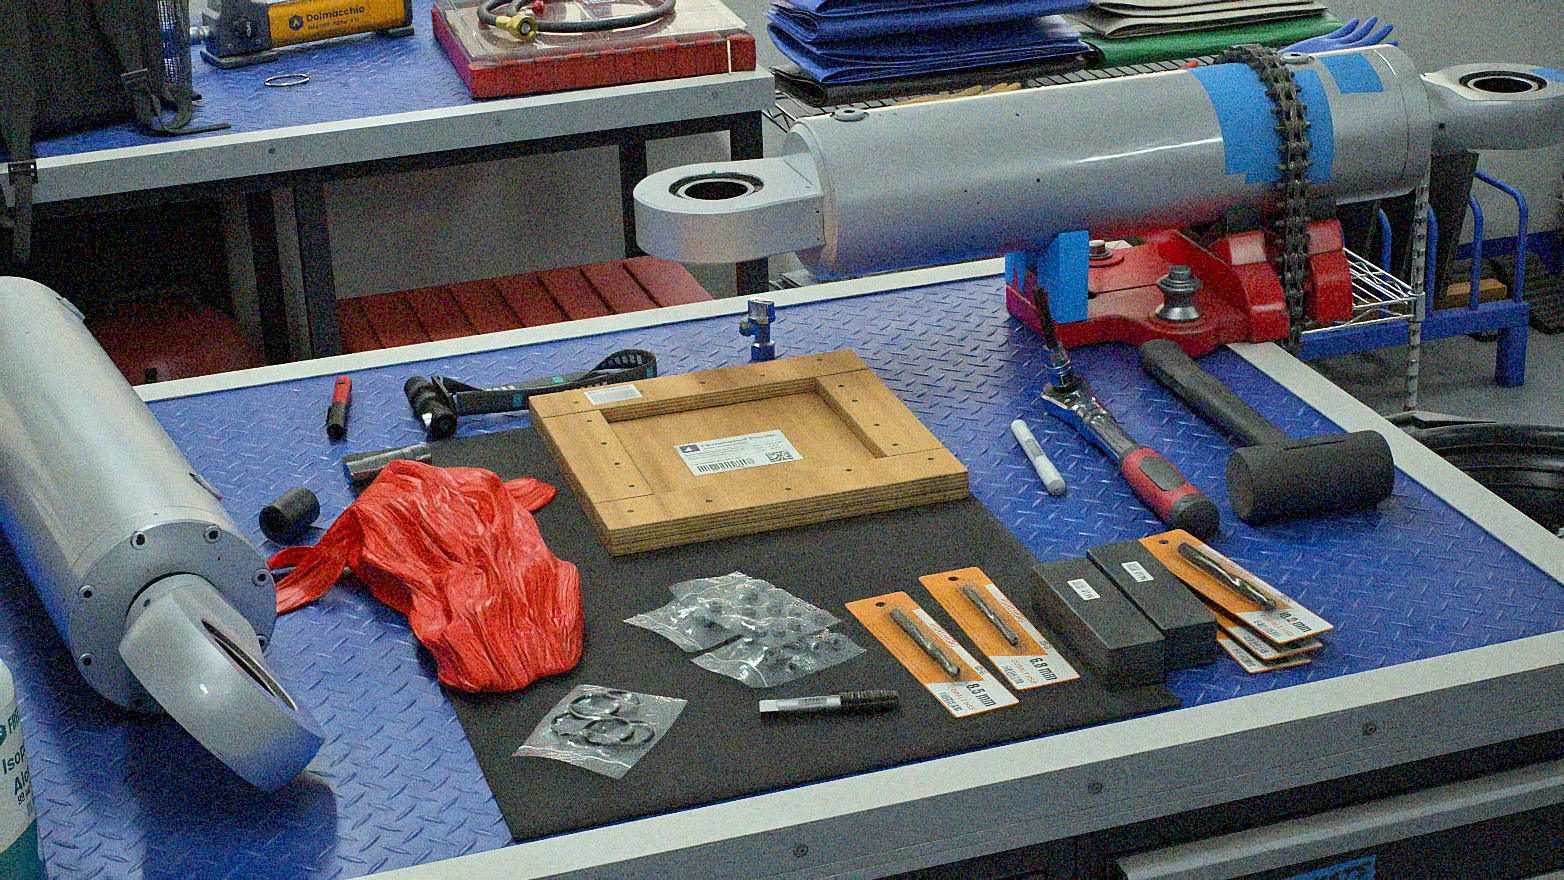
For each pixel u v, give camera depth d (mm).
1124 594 1988
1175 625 1927
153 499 1914
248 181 3579
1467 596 2035
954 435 2370
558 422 2356
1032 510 2214
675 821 1764
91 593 1870
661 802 1785
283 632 2053
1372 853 1972
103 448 2008
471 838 1758
